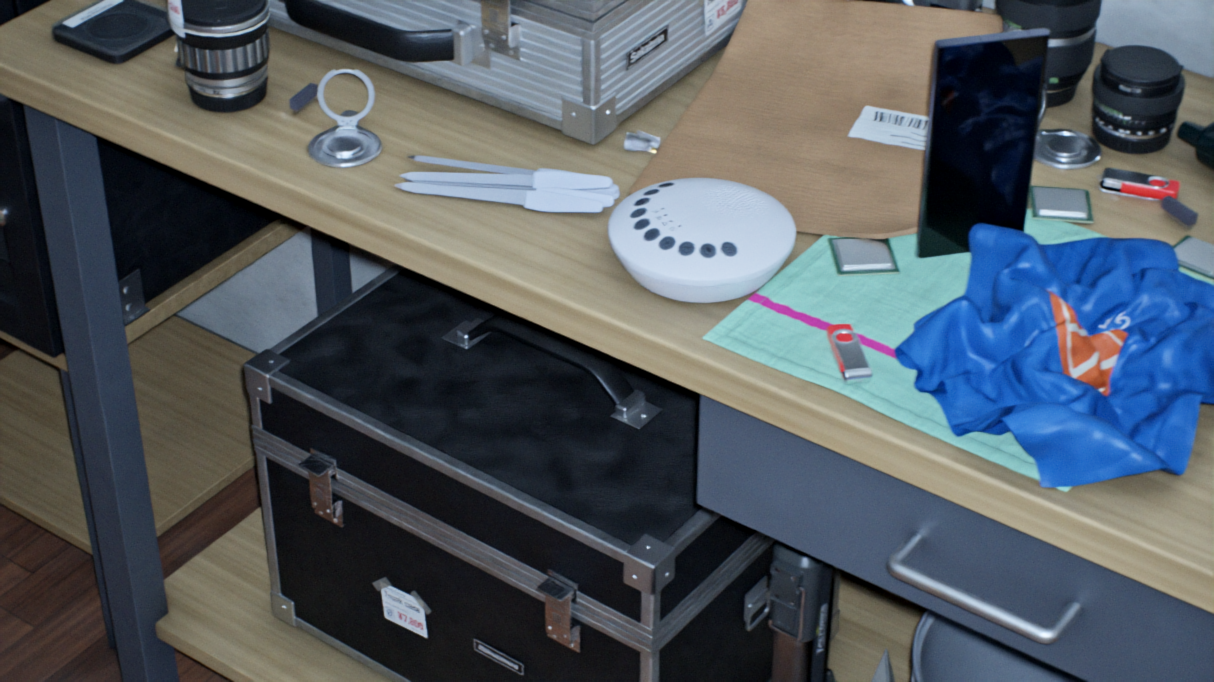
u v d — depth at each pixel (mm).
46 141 1820
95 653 2364
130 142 1699
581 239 1551
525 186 1593
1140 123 1625
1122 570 1311
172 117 1686
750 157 1629
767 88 1714
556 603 1839
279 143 1655
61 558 2486
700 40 1727
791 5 1761
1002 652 1846
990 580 1396
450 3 1662
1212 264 1516
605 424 1903
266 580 2190
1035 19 1645
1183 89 1626
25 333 2116
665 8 1665
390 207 1584
